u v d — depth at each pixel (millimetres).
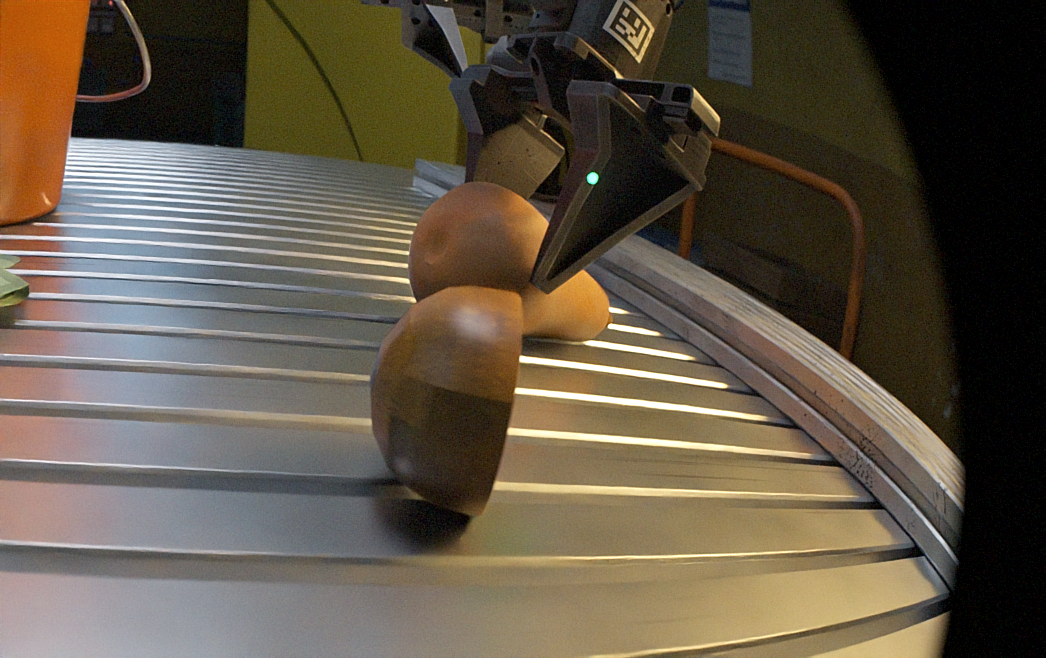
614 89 204
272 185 676
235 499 194
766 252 1413
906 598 132
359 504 193
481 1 395
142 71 8776
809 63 1184
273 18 1315
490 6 381
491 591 159
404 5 406
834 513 183
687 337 350
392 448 180
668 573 169
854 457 207
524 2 377
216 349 288
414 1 403
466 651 142
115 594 161
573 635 144
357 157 1266
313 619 153
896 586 138
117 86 8869
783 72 1328
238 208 555
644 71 236
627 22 227
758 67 1447
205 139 9108
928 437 179
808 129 1284
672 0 223
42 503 191
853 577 148
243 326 313
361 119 1216
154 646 147
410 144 1153
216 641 148
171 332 308
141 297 343
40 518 185
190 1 8365
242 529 183
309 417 239
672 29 1854
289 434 227
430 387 166
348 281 387
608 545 174
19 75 414
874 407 203
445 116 1082
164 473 208
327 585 163
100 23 8522
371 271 411
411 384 171
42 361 277
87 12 450
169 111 8978
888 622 130
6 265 321
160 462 211
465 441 163
